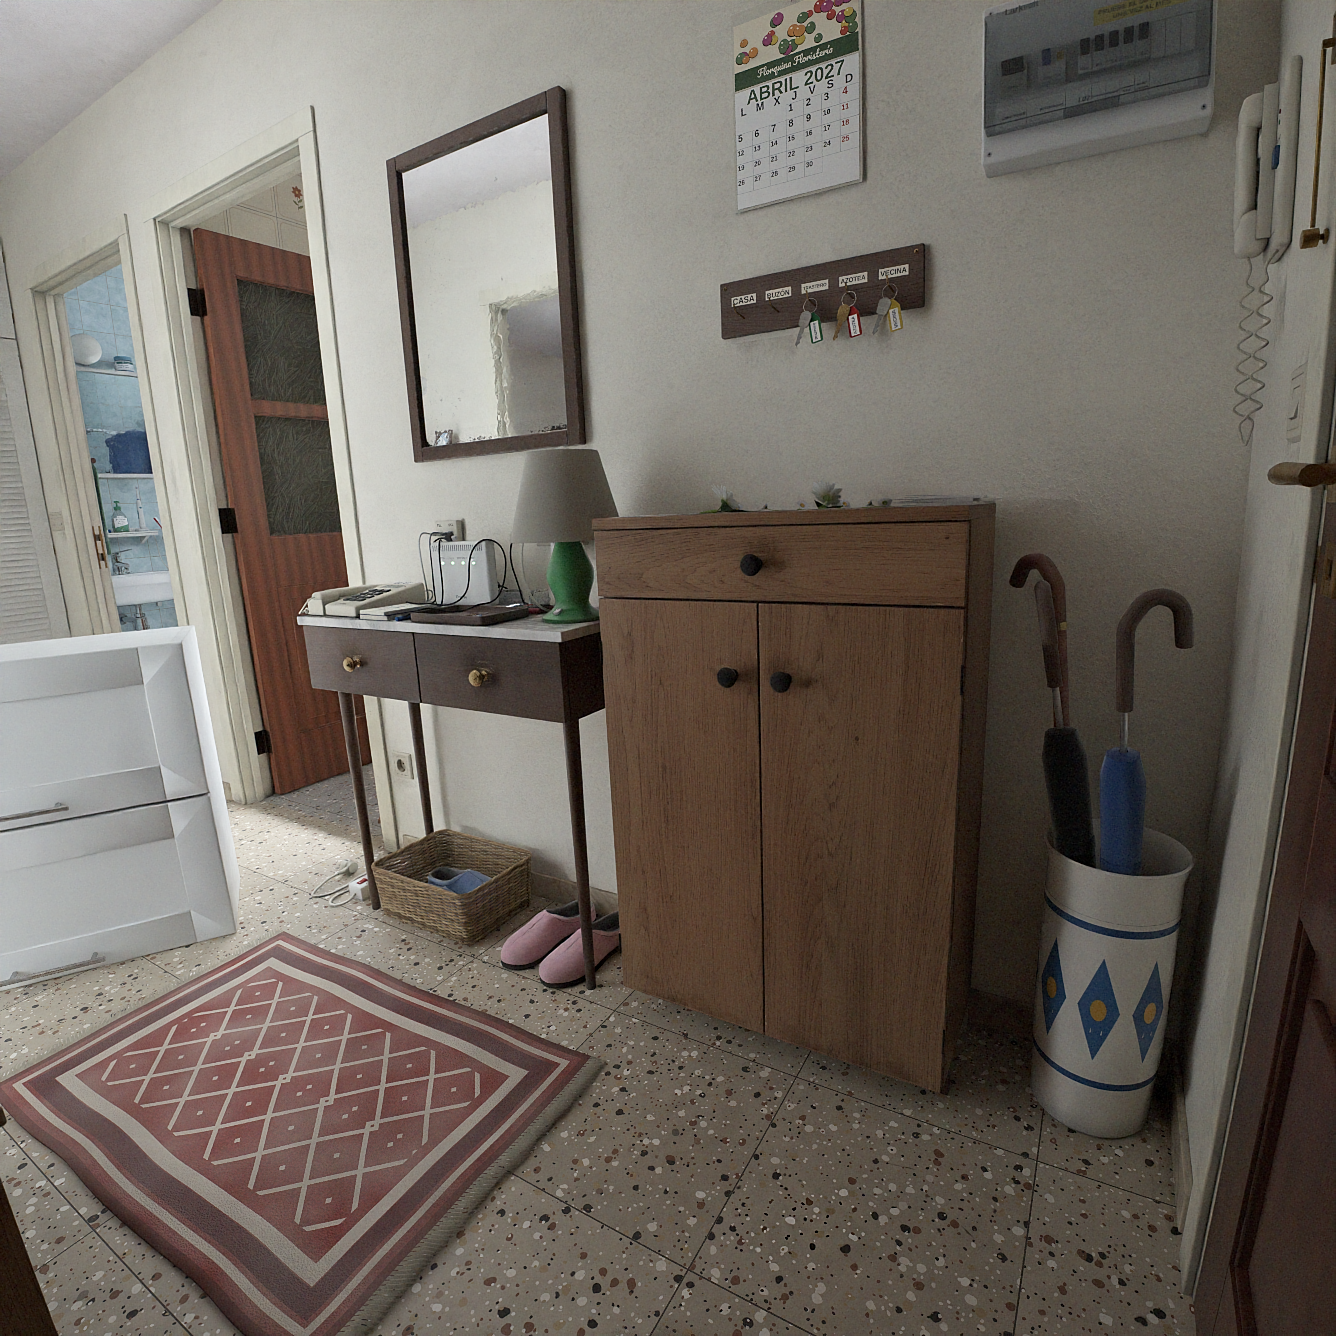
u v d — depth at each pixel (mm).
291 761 2797
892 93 1168
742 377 1399
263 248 2544
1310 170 758
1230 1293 711
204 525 2498
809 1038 1273
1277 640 813
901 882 1127
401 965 1677
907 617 1043
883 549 1041
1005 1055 1319
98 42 2052
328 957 1699
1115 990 1064
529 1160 1144
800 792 1186
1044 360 1140
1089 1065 1105
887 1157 1120
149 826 1697
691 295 1418
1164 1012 1083
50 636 3172
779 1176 1097
